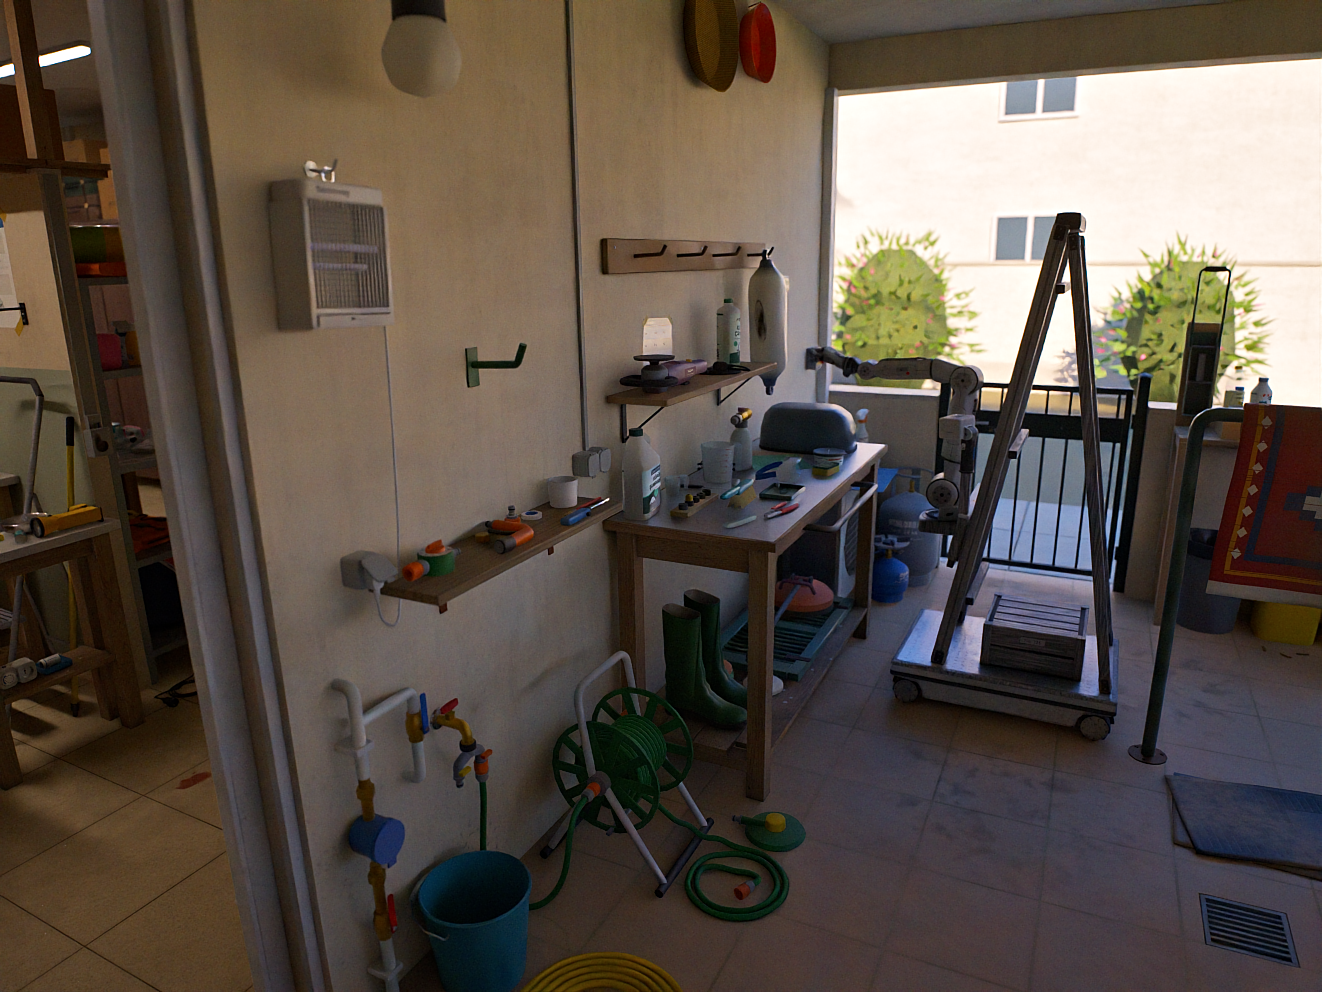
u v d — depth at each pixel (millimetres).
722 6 2956
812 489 2926
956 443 3165
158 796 2706
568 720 2574
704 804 2640
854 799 2648
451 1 1815
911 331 9694
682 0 2752
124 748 2983
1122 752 2855
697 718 2848
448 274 1902
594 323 2476
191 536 1536
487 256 2016
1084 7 3534
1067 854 2371
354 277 1662
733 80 3020
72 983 1972
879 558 4200
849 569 4078
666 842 2469
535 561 2330
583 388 2437
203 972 2012
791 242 3944
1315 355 9332
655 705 2442
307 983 1776
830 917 2168
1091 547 2806
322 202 1486
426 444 1896
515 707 2314
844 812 2586
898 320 9691
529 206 2141
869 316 9814
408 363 1820
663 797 2679
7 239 3024
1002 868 2325
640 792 2272
